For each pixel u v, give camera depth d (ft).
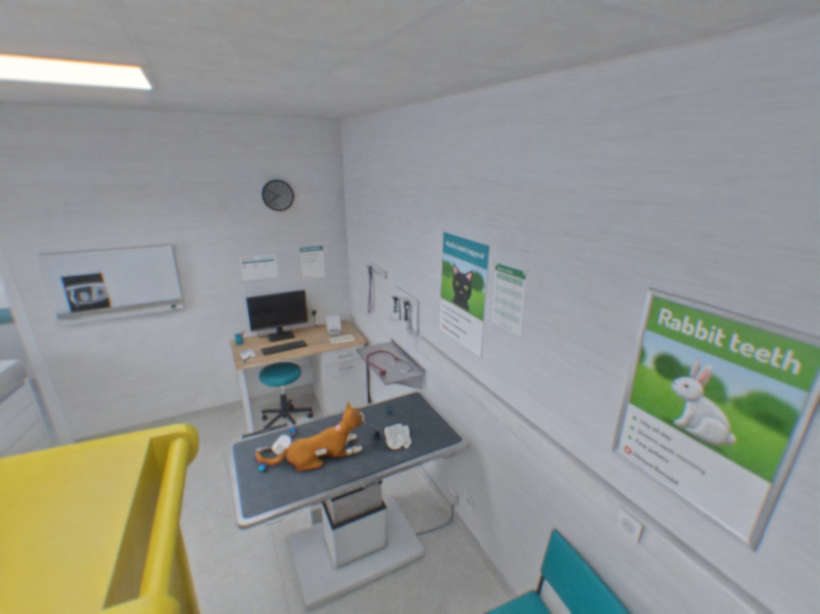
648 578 4.618
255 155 10.632
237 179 10.614
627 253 4.227
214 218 10.652
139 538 4.161
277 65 4.592
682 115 3.557
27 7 2.826
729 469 3.649
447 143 6.854
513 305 5.975
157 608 3.167
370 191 10.225
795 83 2.874
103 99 7.786
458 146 6.587
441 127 6.940
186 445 5.095
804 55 2.811
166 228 10.221
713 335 3.595
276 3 2.694
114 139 9.203
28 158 8.645
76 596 3.204
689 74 3.459
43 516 3.890
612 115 4.138
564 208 4.867
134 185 9.641
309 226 11.873
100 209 9.486
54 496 4.116
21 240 9.010
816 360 2.994
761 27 2.988
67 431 10.614
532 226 5.386
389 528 8.440
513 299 5.954
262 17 2.975
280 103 8.076
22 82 5.949
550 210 5.066
